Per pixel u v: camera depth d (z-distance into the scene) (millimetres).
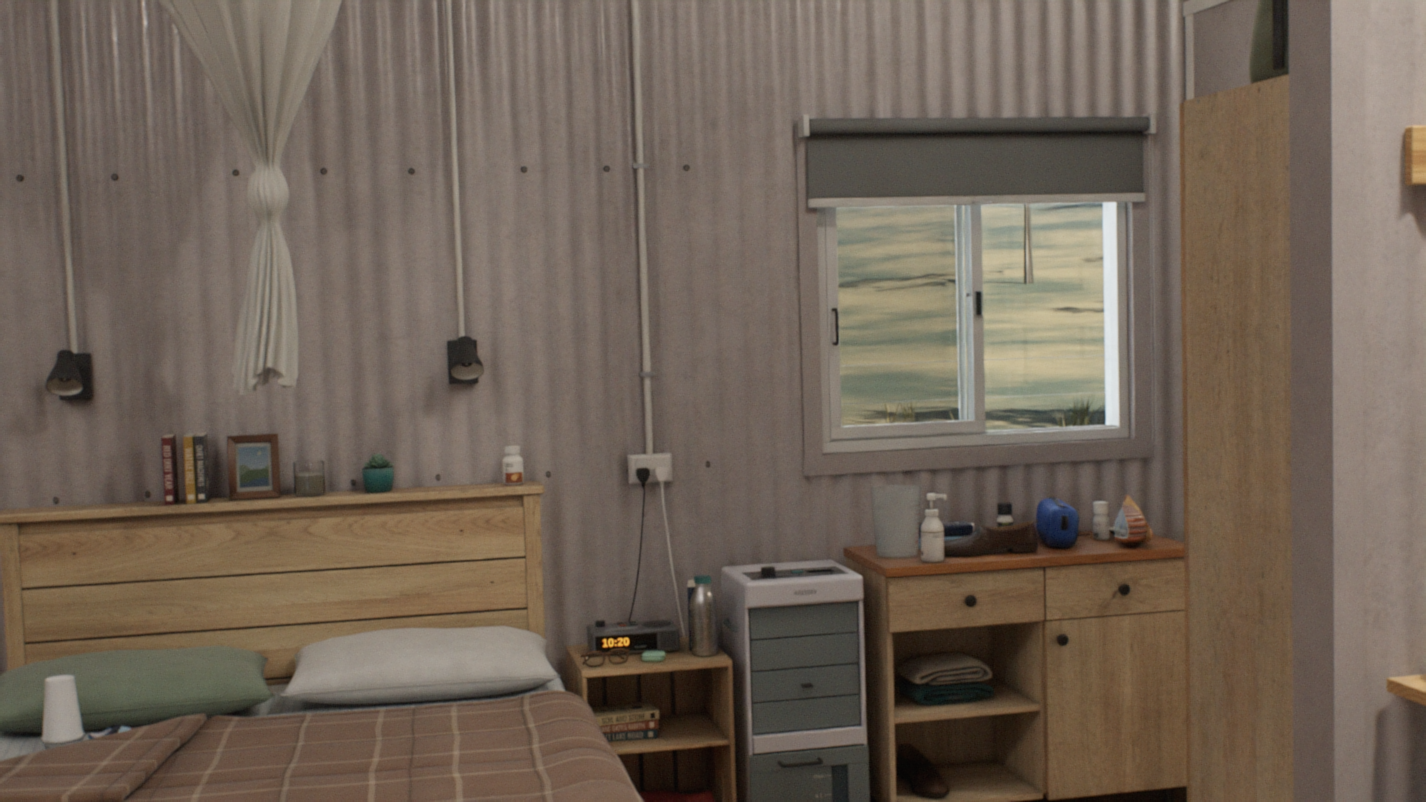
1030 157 4779
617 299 4571
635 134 4534
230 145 4315
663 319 4593
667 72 4570
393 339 4437
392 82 4409
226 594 4255
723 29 4596
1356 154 2227
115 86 4247
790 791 4363
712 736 4369
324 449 4428
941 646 4808
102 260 4276
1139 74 4869
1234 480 2797
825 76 4670
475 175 4465
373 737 3576
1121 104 4872
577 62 4499
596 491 4589
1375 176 2257
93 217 4257
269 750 3496
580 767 3243
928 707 4519
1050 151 4791
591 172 4541
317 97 4356
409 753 3440
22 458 4263
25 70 4204
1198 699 2953
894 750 4424
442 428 4487
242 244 4335
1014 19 4765
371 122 4398
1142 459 4940
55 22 4182
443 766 3335
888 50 4690
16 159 4203
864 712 4407
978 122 4697
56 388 4113
